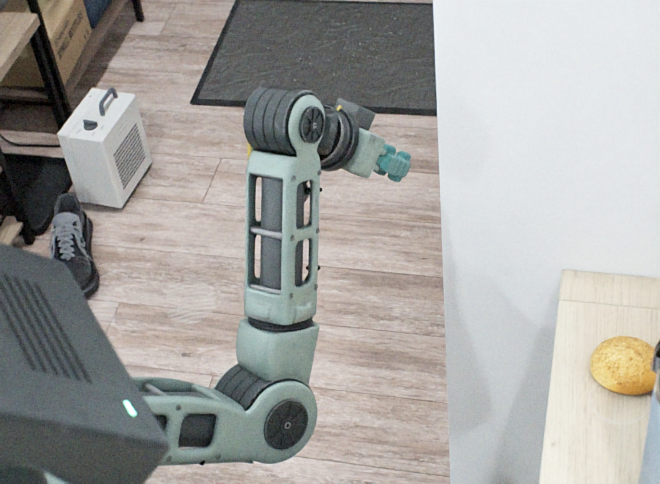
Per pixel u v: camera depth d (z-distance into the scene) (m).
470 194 1.343
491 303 1.464
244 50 3.380
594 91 1.204
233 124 3.142
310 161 1.166
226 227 2.847
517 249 1.388
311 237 1.189
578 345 1.303
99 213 2.930
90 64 3.416
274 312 1.180
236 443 1.171
